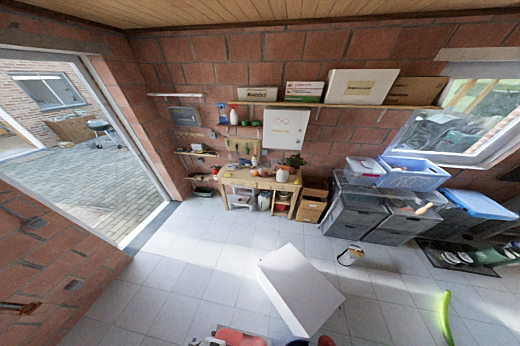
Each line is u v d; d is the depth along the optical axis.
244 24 1.117
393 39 1.045
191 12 0.941
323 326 1.257
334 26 1.052
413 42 1.038
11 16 0.788
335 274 1.584
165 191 2.388
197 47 1.277
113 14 0.973
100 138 4.999
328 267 1.641
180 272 1.602
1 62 3.420
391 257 1.730
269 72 1.307
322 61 1.194
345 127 1.510
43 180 3.007
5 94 3.527
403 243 1.743
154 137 1.758
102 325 1.263
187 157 2.209
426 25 0.978
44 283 1.056
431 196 1.678
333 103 1.147
